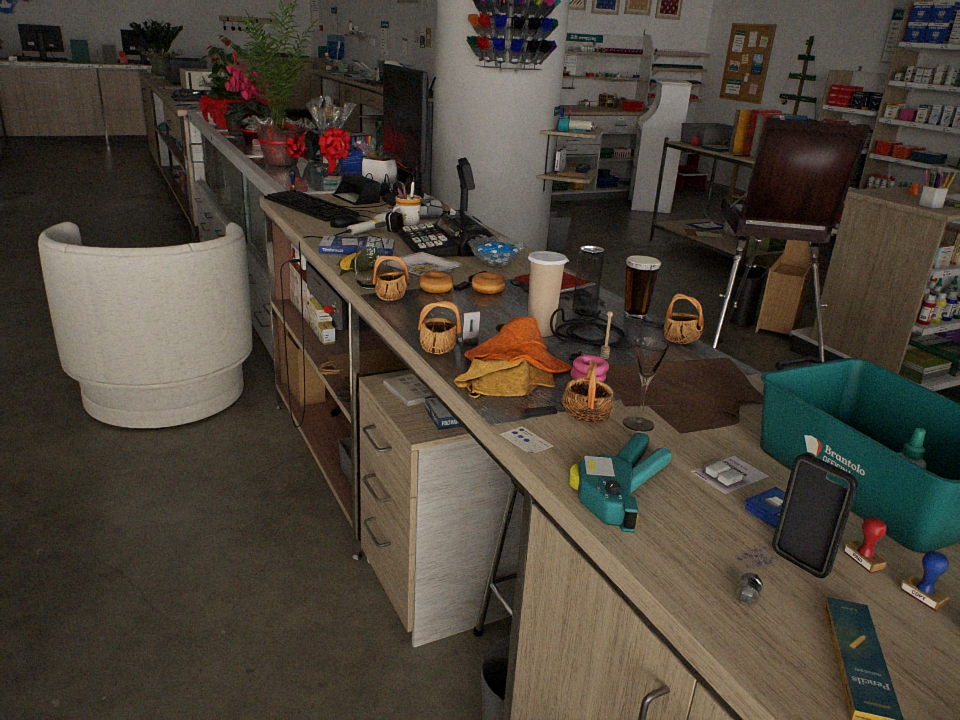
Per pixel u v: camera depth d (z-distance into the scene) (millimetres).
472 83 4856
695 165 8774
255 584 2312
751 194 3209
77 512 2588
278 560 2419
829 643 917
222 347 3105
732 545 1085
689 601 972
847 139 3006
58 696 1899
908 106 6496
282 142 3493
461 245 2336
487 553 2100
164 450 2981
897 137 6612
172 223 6119
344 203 2946
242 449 3021
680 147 6018
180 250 2836
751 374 1647
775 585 1010
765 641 914
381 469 2088
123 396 3038
